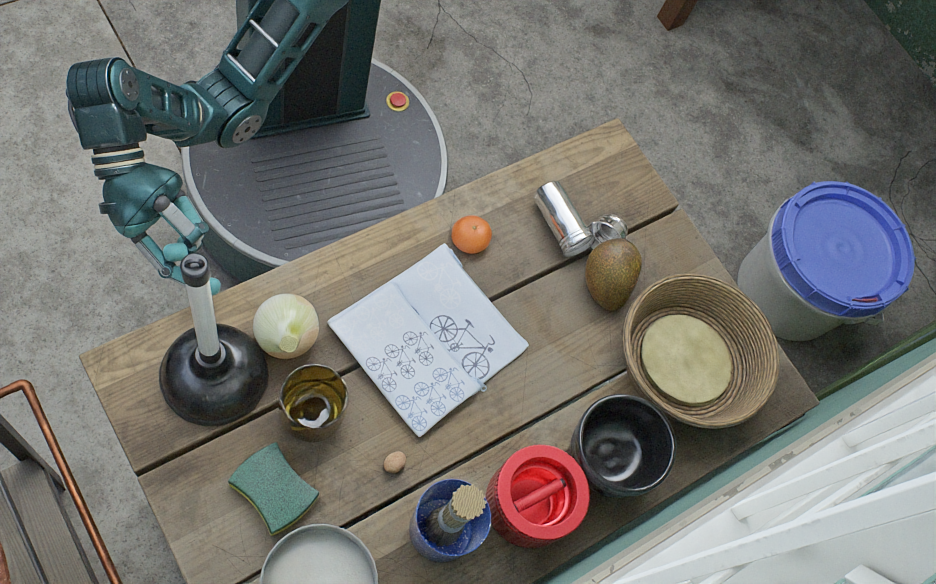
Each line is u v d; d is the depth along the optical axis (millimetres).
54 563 1574
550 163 1361
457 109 2308
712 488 1005
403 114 1980
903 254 2046
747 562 542
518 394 1215
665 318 1279
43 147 2083
